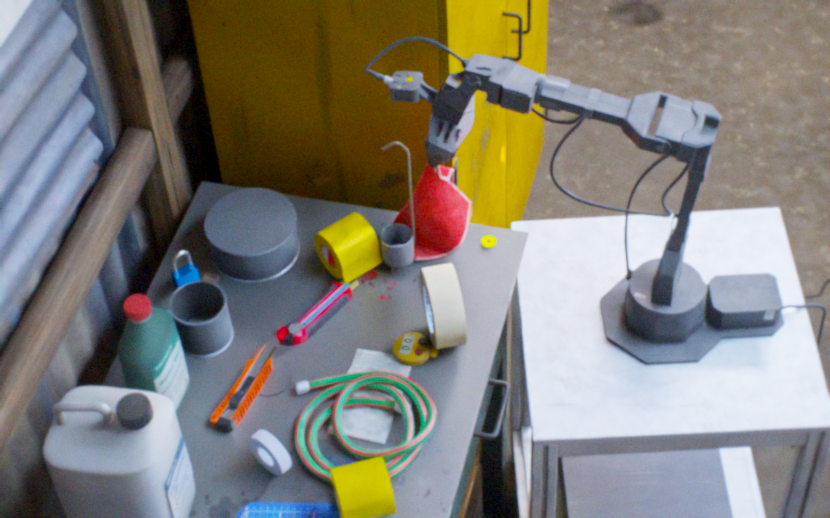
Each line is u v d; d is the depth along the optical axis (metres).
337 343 2.450
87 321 2.574
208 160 3.021
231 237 2.519
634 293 2.484
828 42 4.102
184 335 2.413
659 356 2.487
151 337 2.233
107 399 2.117
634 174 3.802
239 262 2.513
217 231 2.530
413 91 2.323
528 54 3.311
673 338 2.497
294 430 2.339
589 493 2.882
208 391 2.398
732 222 2.691
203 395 2.393
